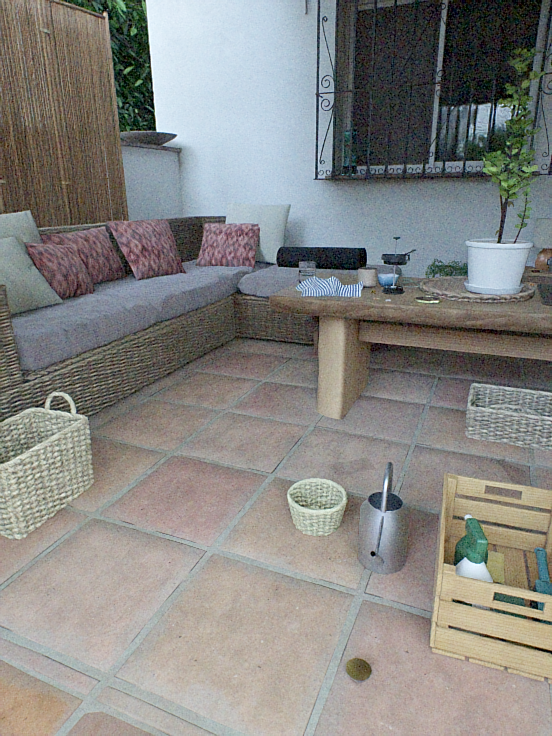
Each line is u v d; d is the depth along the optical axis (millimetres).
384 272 3273
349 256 3259
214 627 1126
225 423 2126
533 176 3191
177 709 948
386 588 1232
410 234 3611
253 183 3959
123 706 954
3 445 1577
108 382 2230
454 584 986
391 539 1238
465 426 2079
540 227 3090
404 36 3399
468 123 3137
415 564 1311
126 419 2175
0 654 1066
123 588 1240
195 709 947
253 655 1057
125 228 3054
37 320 2085
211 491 1641
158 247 3162
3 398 1745
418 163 3604
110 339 2211
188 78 3907
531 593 939
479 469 1756
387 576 1271
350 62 3571
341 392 2132
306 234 3916
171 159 4057
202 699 965
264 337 3274
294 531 1443
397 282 2265
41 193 2890
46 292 2264
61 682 1003
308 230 3900
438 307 1768
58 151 2956
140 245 3055
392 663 1035
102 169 3230
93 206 3222
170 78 3965
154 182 3895
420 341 2124
